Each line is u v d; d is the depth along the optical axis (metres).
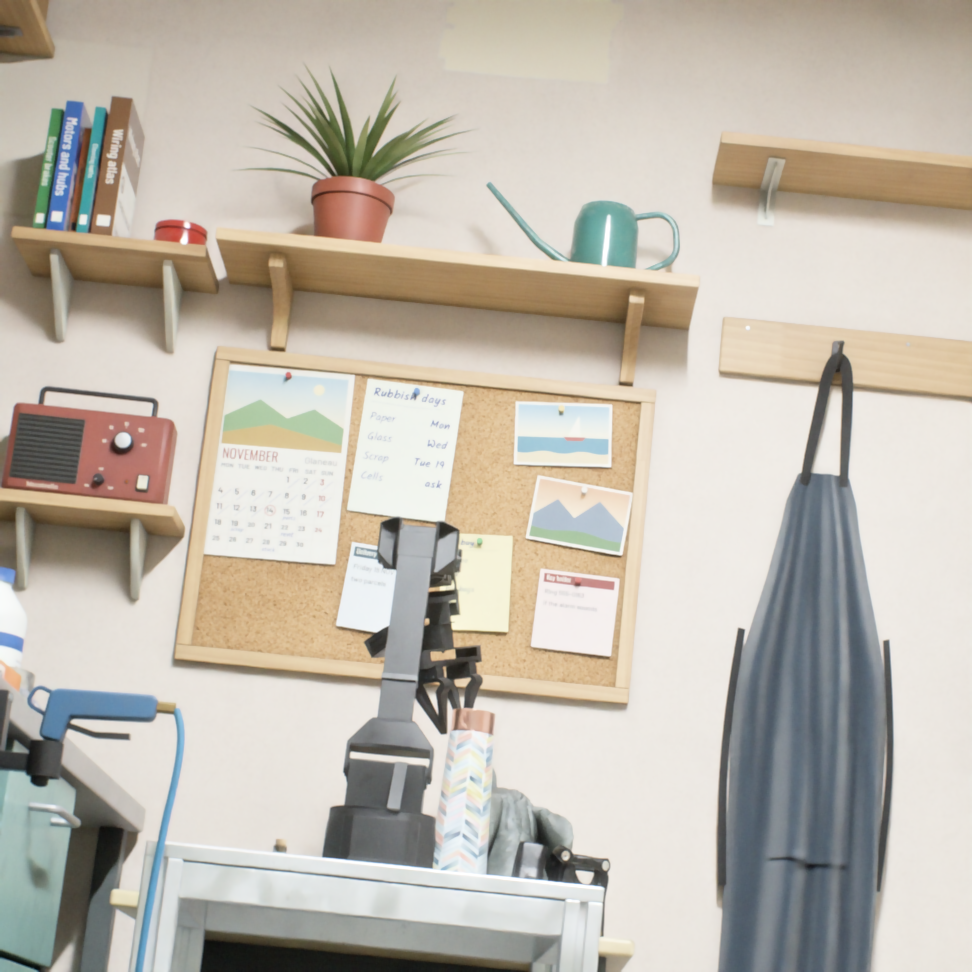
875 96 3.902
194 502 3.700
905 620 3.691
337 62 3.886
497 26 3.910
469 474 3.714
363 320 3.781
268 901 2.525
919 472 3.749
